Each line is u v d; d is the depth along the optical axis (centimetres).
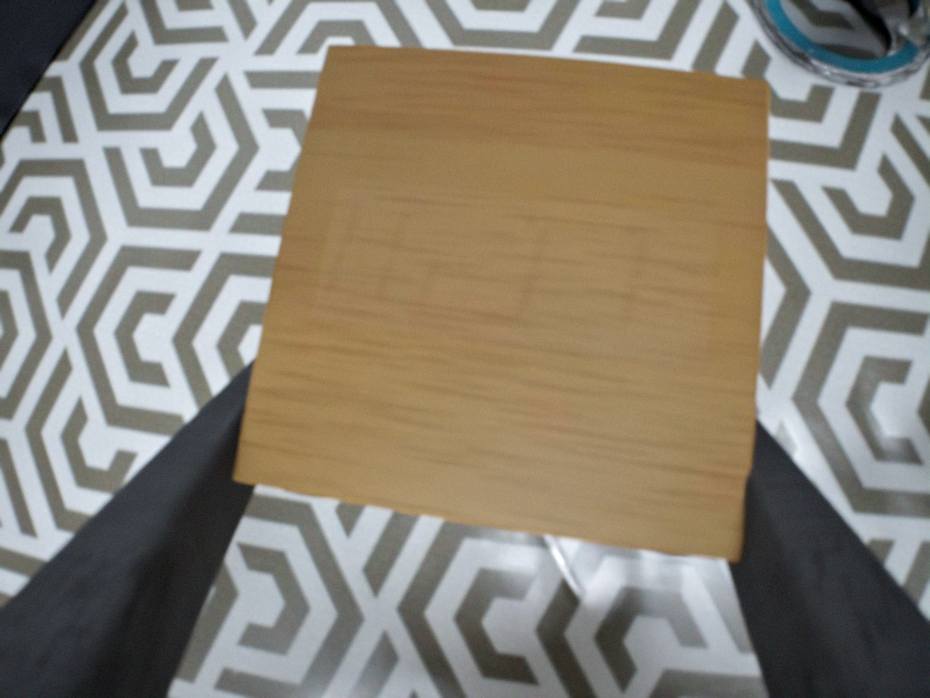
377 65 8.7
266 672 13.2
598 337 7.7
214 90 16.0
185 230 15.3
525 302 7.9
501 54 8.6
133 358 14.8
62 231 15.7
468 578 13.1
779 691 5.8
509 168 8.2
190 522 6.7
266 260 14.9
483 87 8.5
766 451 7.5
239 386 8.7
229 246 15.1
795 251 13.6
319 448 7.8
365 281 8.2
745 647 12.3
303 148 8.6
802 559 5.9
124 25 16.8
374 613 13.2
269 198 15.2
